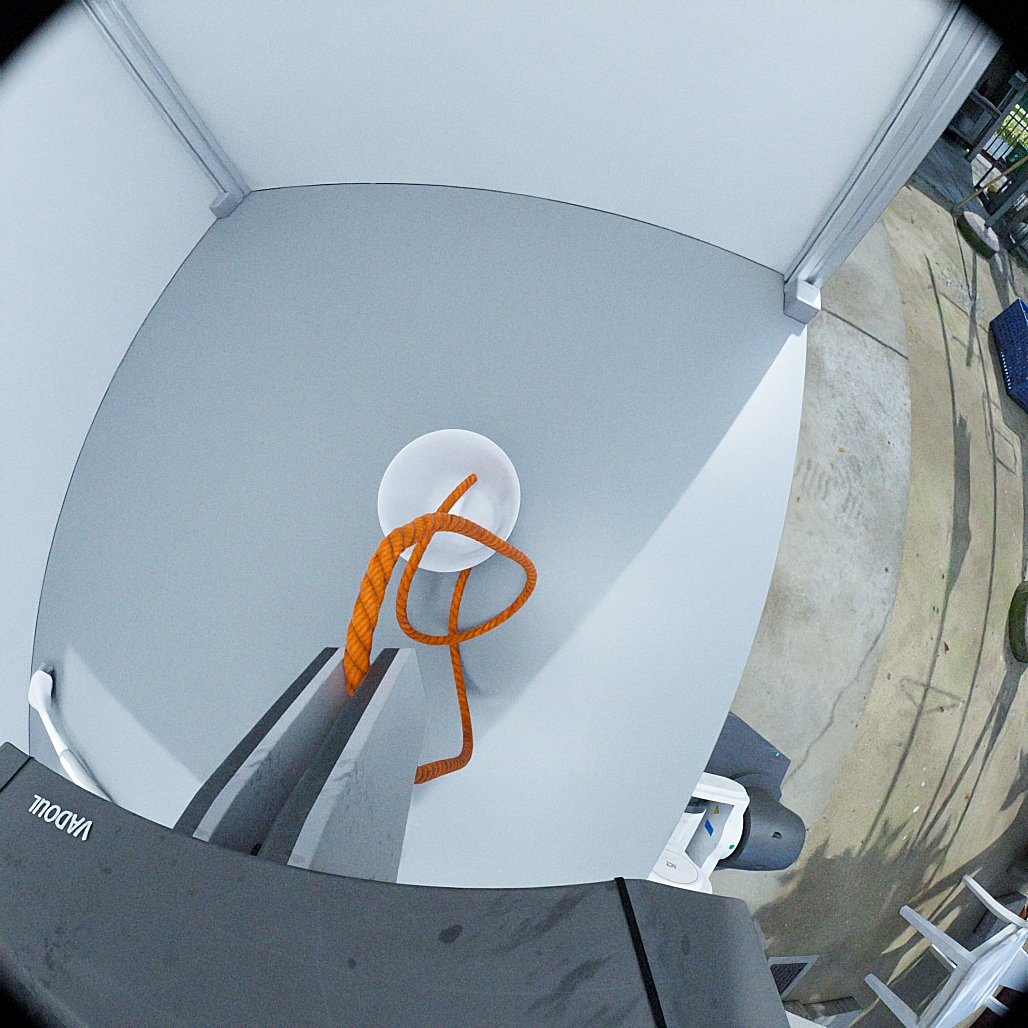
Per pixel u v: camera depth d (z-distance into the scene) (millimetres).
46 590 310
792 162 192
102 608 297
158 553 300
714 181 245
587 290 310
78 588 305
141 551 303
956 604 845
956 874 625
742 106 168
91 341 300
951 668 811
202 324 345
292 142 303
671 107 194
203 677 277
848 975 607
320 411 308
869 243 1098
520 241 325
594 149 260
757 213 255
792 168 197
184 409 325
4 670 249
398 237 339
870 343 1017
